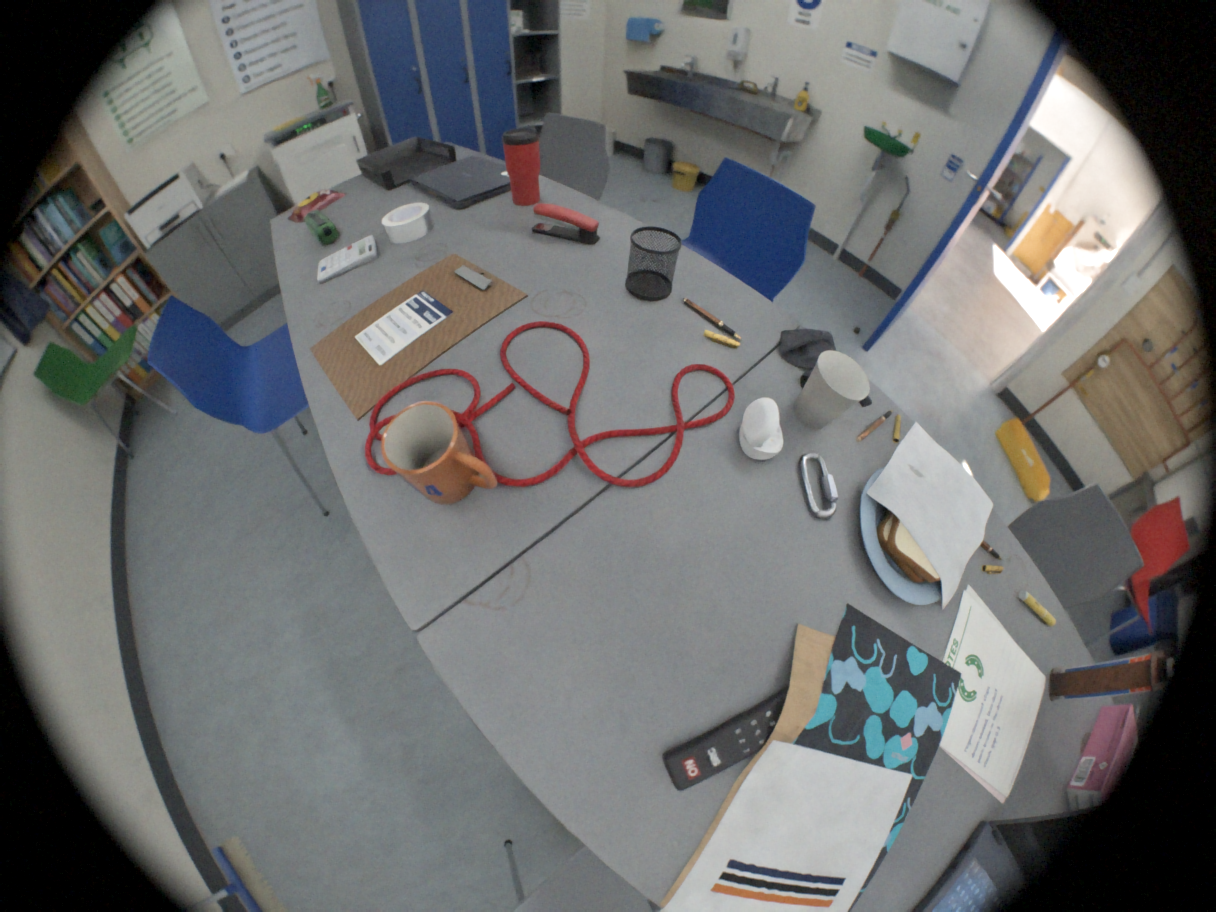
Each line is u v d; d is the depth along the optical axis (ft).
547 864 2.012
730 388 1.556
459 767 2.465
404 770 2.381
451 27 3.909
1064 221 6.846
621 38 6.319
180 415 4.221
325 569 3.292
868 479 1.313
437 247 2.141
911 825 0.635
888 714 0.890
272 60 2.941
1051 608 0.986
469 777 2.424
